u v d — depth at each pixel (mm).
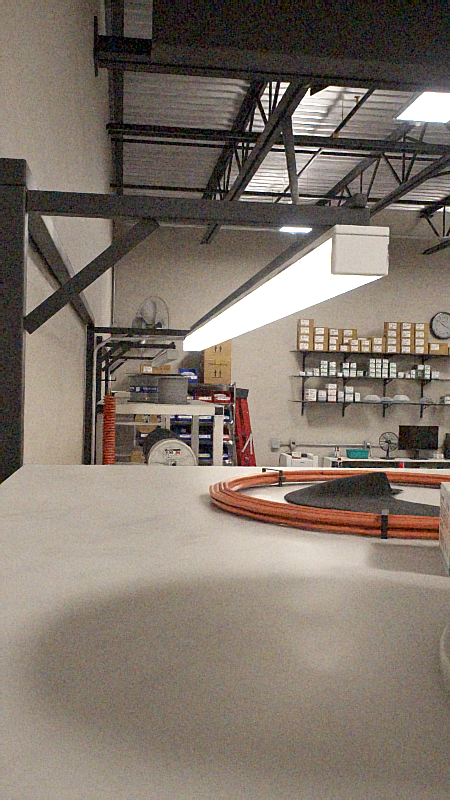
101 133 4717
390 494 696
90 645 279
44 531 487
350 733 213
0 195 924
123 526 510
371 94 6236
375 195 9520
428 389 10430
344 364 10111
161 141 7385
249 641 287
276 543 467
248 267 10088
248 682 248
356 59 3383
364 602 343
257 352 10128
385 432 10091
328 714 225
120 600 337
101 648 276
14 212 927
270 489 709
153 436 4236
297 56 3360
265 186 9200
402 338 10047
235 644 284
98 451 3357
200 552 437
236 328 1970
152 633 294
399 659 272
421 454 10438
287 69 3501
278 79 3720
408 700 237
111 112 6850
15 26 1078
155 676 251
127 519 536
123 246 957
